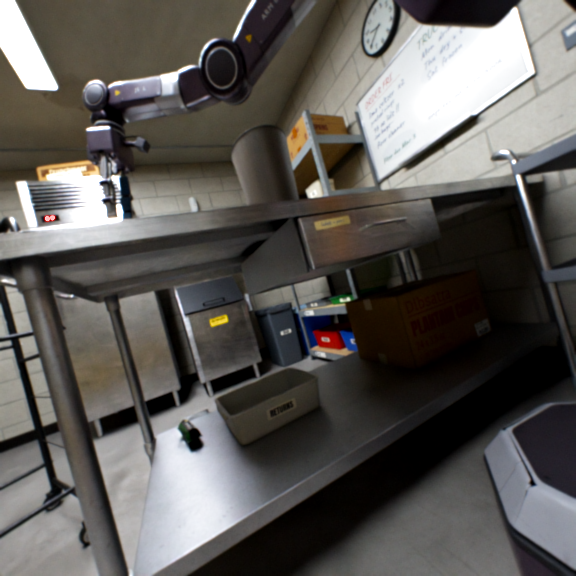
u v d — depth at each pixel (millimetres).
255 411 828
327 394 1029
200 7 1638
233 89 534
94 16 1538
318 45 2073
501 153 848
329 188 1695
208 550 509
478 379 861
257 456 743
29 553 963
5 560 961
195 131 2701
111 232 476
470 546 596
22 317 2446
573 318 1140
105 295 1106
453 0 462
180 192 3123
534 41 1043
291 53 2123
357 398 926
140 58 1842
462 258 1493
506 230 1277
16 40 1492
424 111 1467
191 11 1646
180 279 1226
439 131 1423
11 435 2327
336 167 2202
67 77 1834
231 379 2611
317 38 2056
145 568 486
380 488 822
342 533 710
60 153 2499
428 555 602
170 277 1021
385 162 1773
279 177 810
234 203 3364
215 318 2266
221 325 2279
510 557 556
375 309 1152
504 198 1252
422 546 624
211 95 555
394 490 800
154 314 2139
